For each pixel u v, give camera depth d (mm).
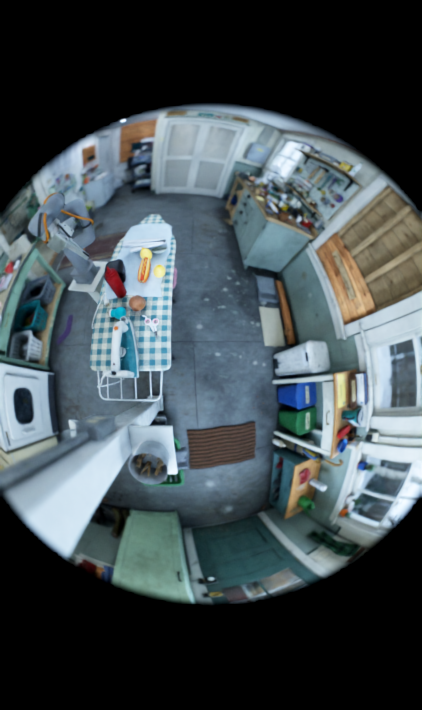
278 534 800
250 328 1744
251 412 1568
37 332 1081
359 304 869
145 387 1403
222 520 1219
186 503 1215
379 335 700
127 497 1086
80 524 59
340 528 414
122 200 1820
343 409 827
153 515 995
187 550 681
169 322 670
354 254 796
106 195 1502
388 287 572
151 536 658
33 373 805
